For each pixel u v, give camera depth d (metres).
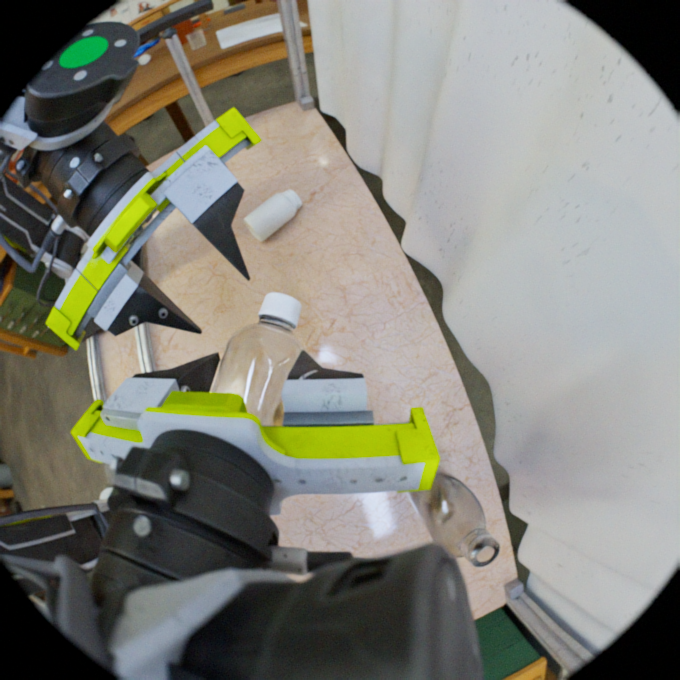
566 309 0.175
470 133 0.182
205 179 0.141
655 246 0.076
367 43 0.214
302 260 0.431
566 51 0.054
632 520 0.106
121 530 0.053
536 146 0.134
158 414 0.098
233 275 0.431
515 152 0.160
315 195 0.456
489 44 0.094
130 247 0.145
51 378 1.141
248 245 0.441
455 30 0.100
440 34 0.131
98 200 0.105
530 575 0.305
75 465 1.033
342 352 0.402
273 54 0.428
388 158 0.361
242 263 0.189
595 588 0.126
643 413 0.111
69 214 0.098
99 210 0.108
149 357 0.395
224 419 0.098
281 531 0.353
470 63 0.119
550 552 0.248
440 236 0.337
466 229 0.286
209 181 0.143
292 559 0.076
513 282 0.224
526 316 0.228
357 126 0.378
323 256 0.431
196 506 0.066
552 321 0.198
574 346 0.187
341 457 0.109
